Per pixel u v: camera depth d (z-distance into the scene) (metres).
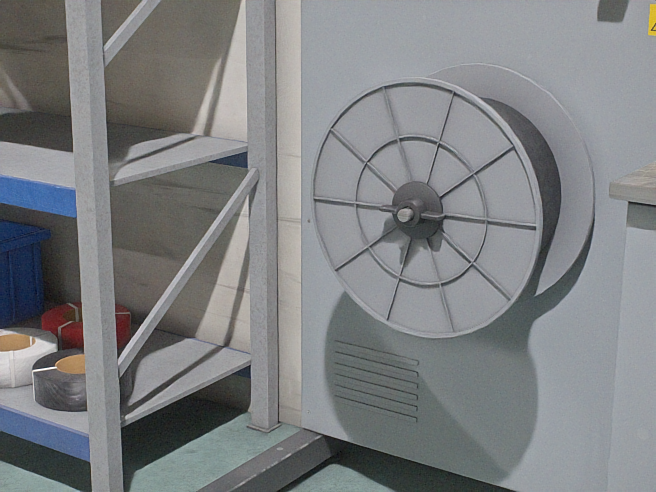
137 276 2.761
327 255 1.973
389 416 2.255
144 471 2.386
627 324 1.463
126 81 2.644
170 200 2.651
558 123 1.898
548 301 2.014
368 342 2.244
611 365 1.976
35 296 2.781
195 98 2.545
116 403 2.159
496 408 2.119
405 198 1.849
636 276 1.443
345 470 2.393
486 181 1.781
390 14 2.061
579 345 2.000
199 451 2.472
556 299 2.005
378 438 2.282
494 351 2.095
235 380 2.662
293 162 2.437
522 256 1.775
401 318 1.922
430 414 2.202
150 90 2.611
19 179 2.135
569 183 1.910
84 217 2.058
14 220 2.957
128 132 2.550
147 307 2.766
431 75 2.006
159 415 2.642
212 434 2.550
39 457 2.444
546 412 2.064
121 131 2.560
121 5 2.603
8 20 2.811
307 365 2.340
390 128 1.854
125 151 2.363
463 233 1.823
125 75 2.642
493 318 1.822
